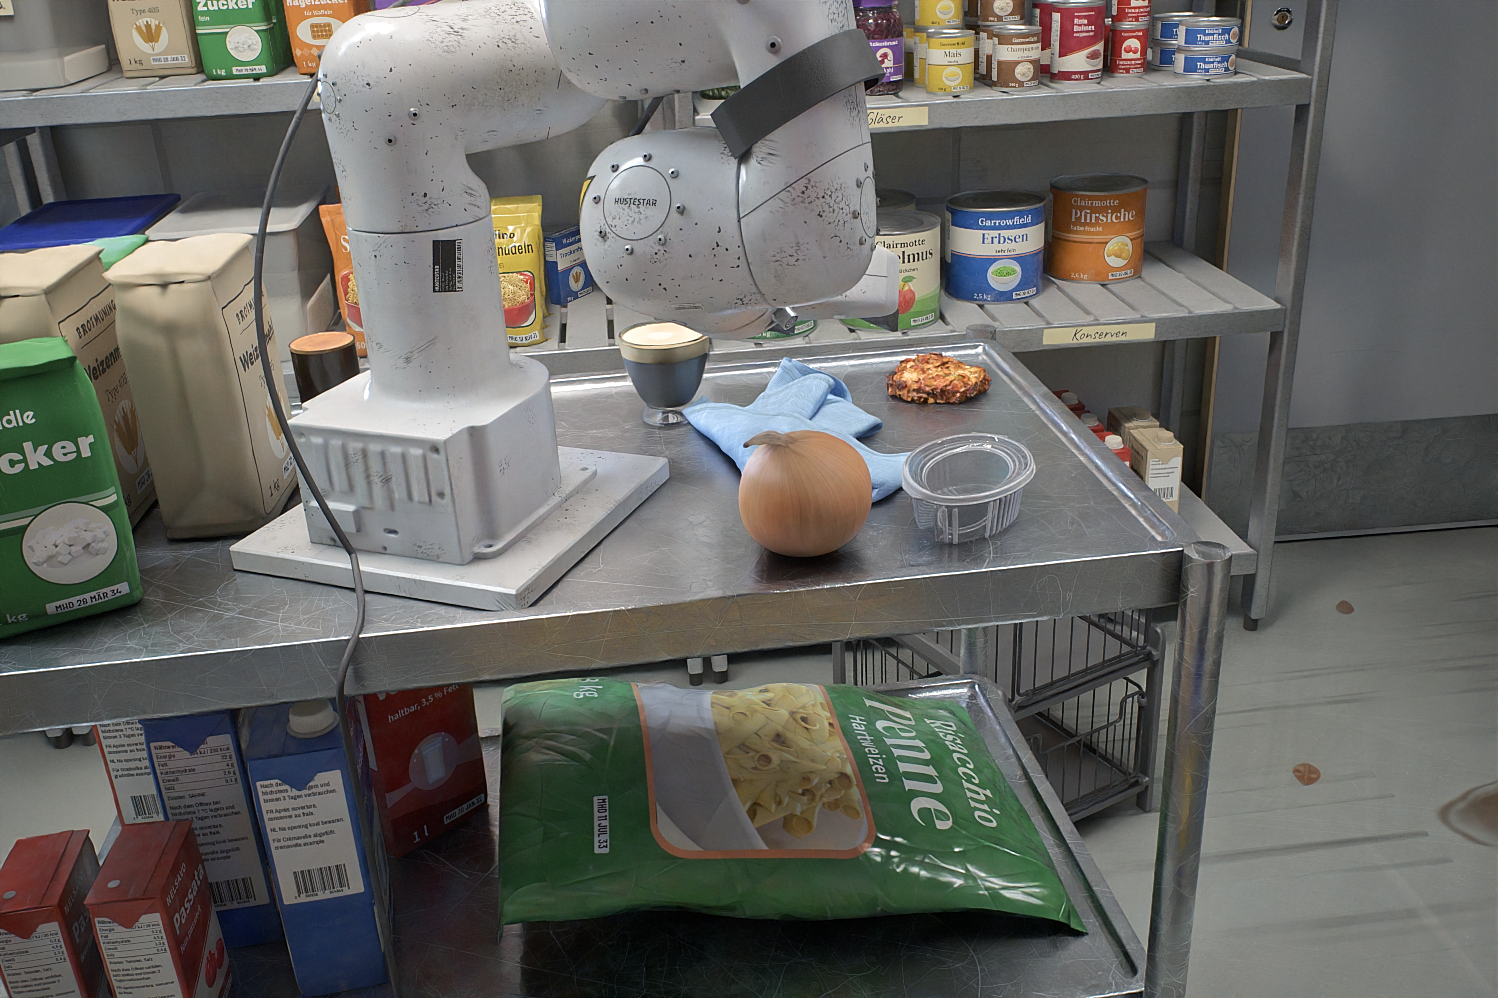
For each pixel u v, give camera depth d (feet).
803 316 2.283
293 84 5.912
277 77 5.941
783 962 3.012
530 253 6.406
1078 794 5.910
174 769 2.924
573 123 2.569
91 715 2.276
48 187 7.207
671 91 1.844
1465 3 7.339
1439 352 8.148
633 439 3.123
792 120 1.712
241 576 2.570
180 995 2.746
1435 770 6.396
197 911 2.832
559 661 2.355
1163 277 7.396
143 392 2.587
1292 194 6.684
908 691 3.973
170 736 2.890
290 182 7.551
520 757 3.139
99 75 6.386
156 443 2.630
